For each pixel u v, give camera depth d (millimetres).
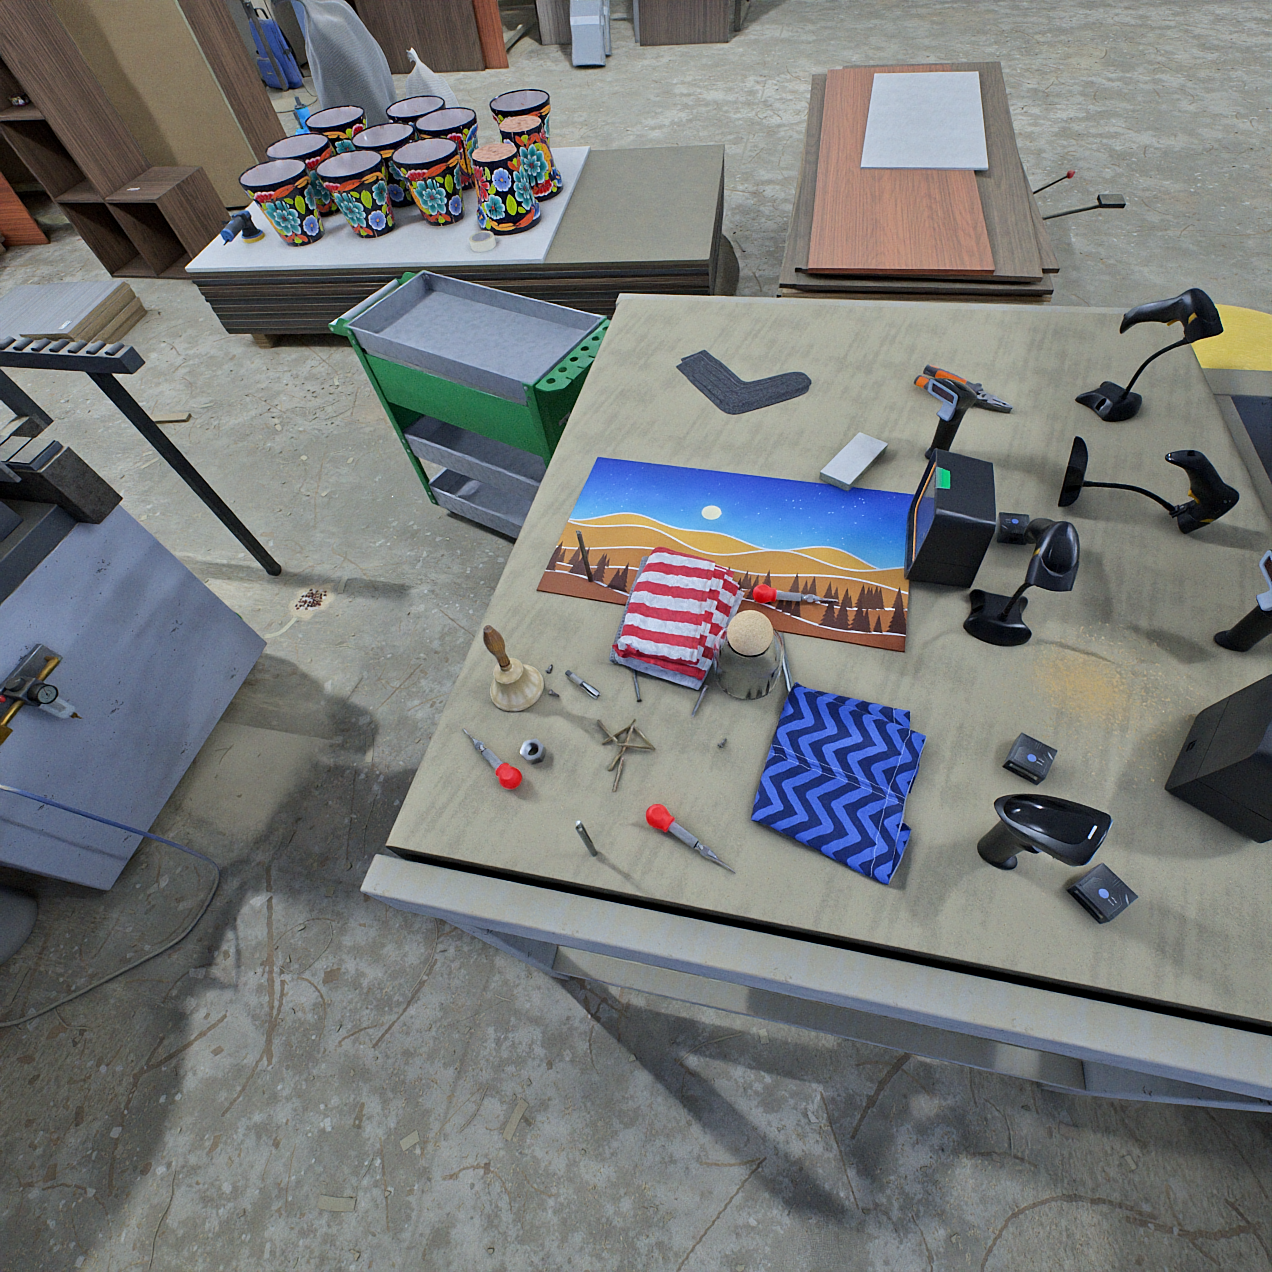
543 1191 1320
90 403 3130
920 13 5631
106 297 3373
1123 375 1262
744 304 1517
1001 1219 1243
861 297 2289
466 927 942
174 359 3303
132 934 1678
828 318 1456
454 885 822
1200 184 3501
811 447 1215
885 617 978
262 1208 1340
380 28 5586
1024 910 738
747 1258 1240
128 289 3483
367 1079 1455
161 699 1763
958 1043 1227
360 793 1853
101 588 1568
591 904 796
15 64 3037
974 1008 704
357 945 1619
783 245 3476
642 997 1504
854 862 771
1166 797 798
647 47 5692
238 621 1986
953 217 2358
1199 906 727
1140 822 783
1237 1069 656
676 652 924
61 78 3224
